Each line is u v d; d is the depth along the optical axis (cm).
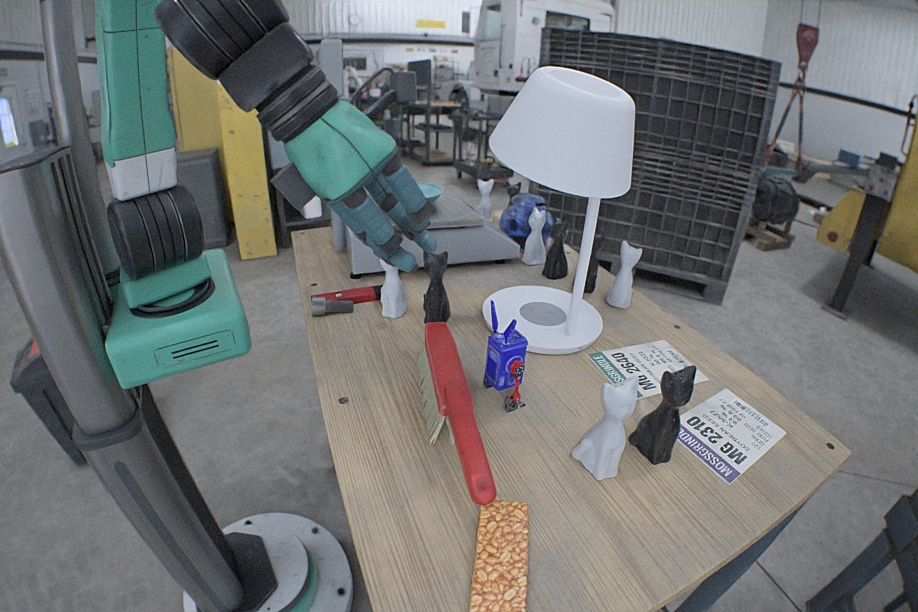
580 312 66.9
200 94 304.9
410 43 1331.7
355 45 1278.0
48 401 115.6
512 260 88.2
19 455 129.8
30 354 112.4
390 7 1244.5
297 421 162.9
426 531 36.0
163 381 178.7
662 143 227.9
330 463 145.8
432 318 65.0
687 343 62.8
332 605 97.9
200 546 71.5
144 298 54.9
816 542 108.9
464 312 69.3
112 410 52.5
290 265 290.5
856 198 220.3
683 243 253.5
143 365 51.1
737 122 205.4
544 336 60.8
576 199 271.5
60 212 40.9
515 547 33.2
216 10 21.1
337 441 45.0
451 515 37.5
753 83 187.8
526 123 46.9
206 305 56.6
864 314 255.6
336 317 67.1
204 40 22.0
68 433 125.2
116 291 63.0
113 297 57.9
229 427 157.5
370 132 28.7
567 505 38.4
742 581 102.5
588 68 228.4
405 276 80.4
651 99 221.8
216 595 78.9
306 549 106.4
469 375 55.5
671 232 252.7
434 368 46.7
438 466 42.6
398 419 48.3
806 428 45.5
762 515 35.4
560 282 80.0
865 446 143.3
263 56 24.8
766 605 94.3
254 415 164.3
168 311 55.0
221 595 79.7
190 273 59.6
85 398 49.4
